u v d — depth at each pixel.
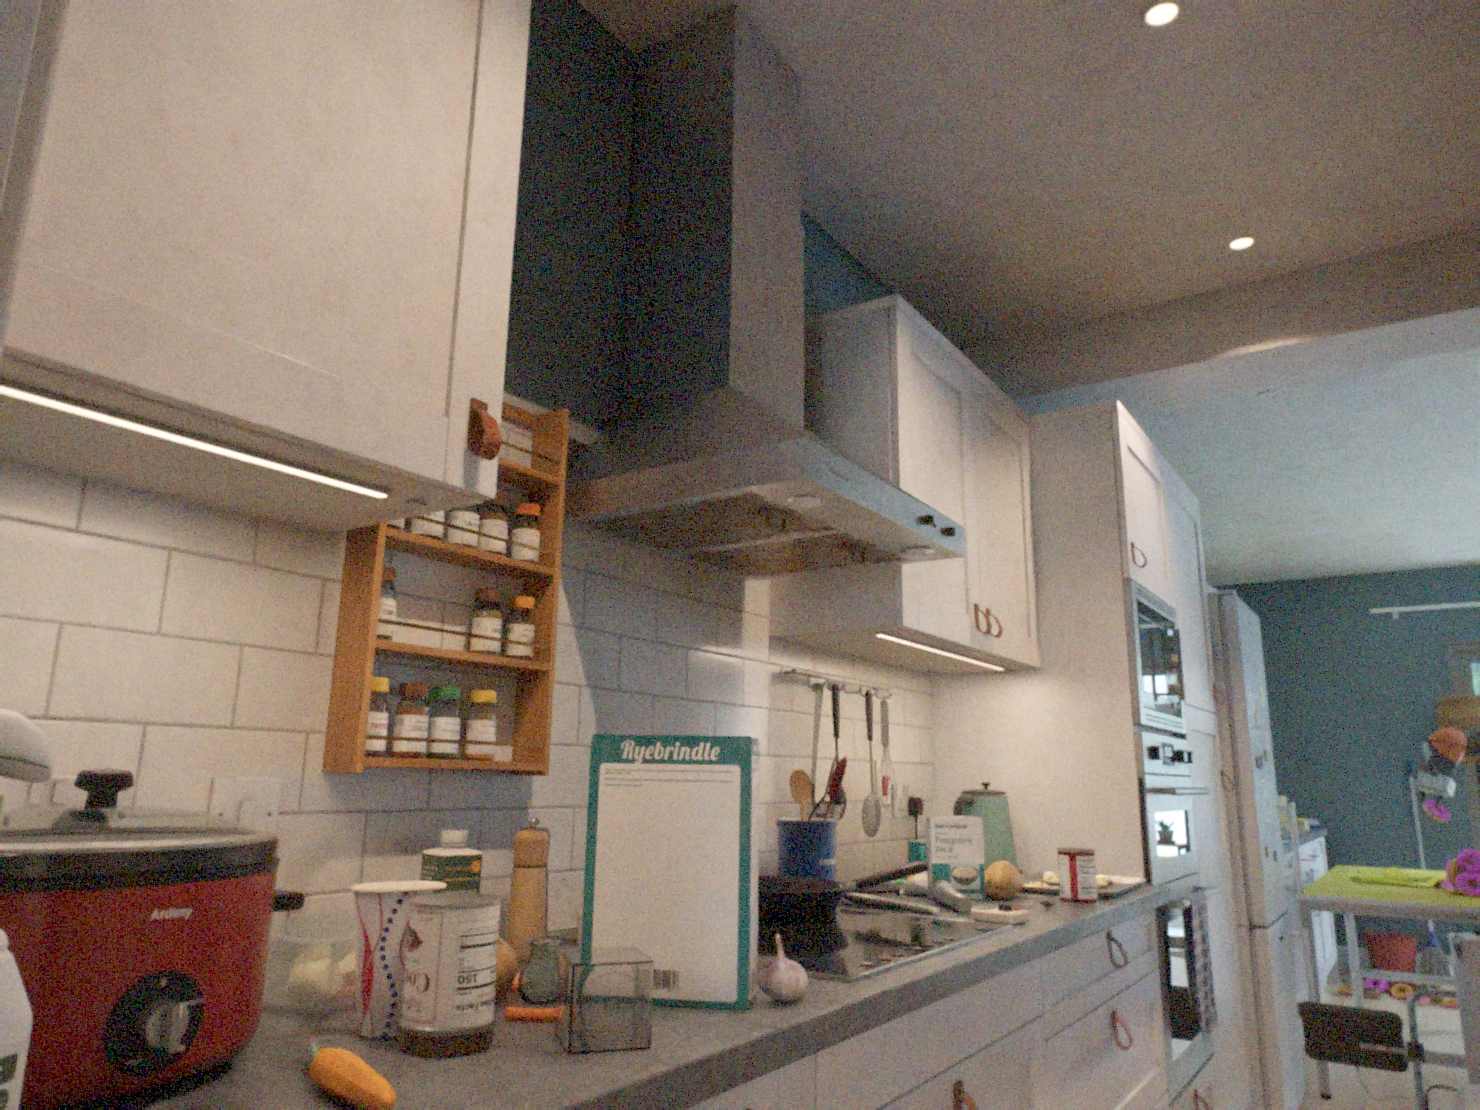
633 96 2.025
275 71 0.980
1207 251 2.761
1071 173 2.419
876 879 1.854
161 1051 0.732
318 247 0.998
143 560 1.127
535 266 1.728
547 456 1.632
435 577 1.465
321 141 1.015
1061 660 2.723
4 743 0.544
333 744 1.275
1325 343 2.814
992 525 2.572
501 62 1.234
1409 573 6.706
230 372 0.897
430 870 1.307
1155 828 2.577
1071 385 3.167
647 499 1.552
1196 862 2.960
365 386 1.026
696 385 1.769
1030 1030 1.673
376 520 1.249
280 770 1.234
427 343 1.099
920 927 1.648
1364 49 1.996
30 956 0.684
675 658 1.919
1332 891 4.074
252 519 1.240
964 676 2.871
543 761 1.507
